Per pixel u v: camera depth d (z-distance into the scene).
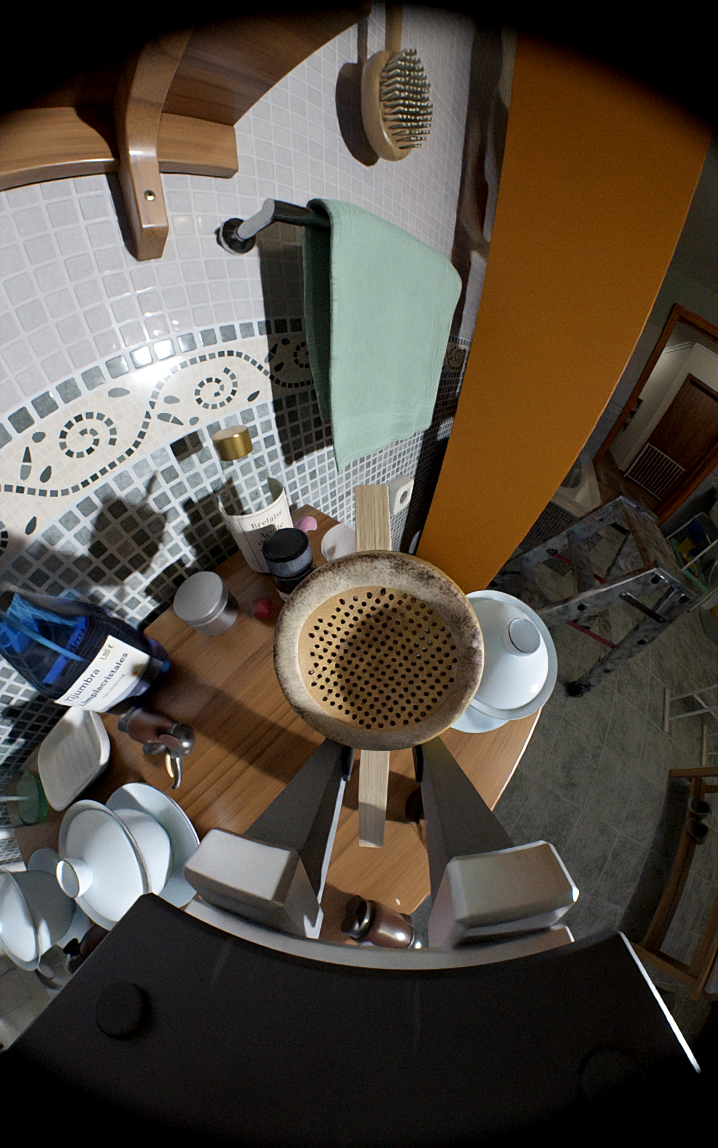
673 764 0.514
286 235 0.084
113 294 0.051
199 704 0.185
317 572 0.063
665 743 0.597
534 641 0.127
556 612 0.636
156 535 0.206
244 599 0.249
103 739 0.138
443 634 0.060
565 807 0.576
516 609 0.161
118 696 0.144
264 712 0.186
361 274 0.109
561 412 0.284
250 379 0.182
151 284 0.063
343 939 0.075
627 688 0.826
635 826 0.415
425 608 0.060
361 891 0.102
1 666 0.093
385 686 0.069
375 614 0.066
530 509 0.461
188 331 0.110
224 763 0.158
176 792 0.137
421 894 0.098
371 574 0.061
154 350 0.103
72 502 0.119
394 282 0.126
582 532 0.709
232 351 0.149
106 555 0.168
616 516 0.576
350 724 0.066
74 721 0.144
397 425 0.298
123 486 0.152
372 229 0.072
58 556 0.126
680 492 1.089
